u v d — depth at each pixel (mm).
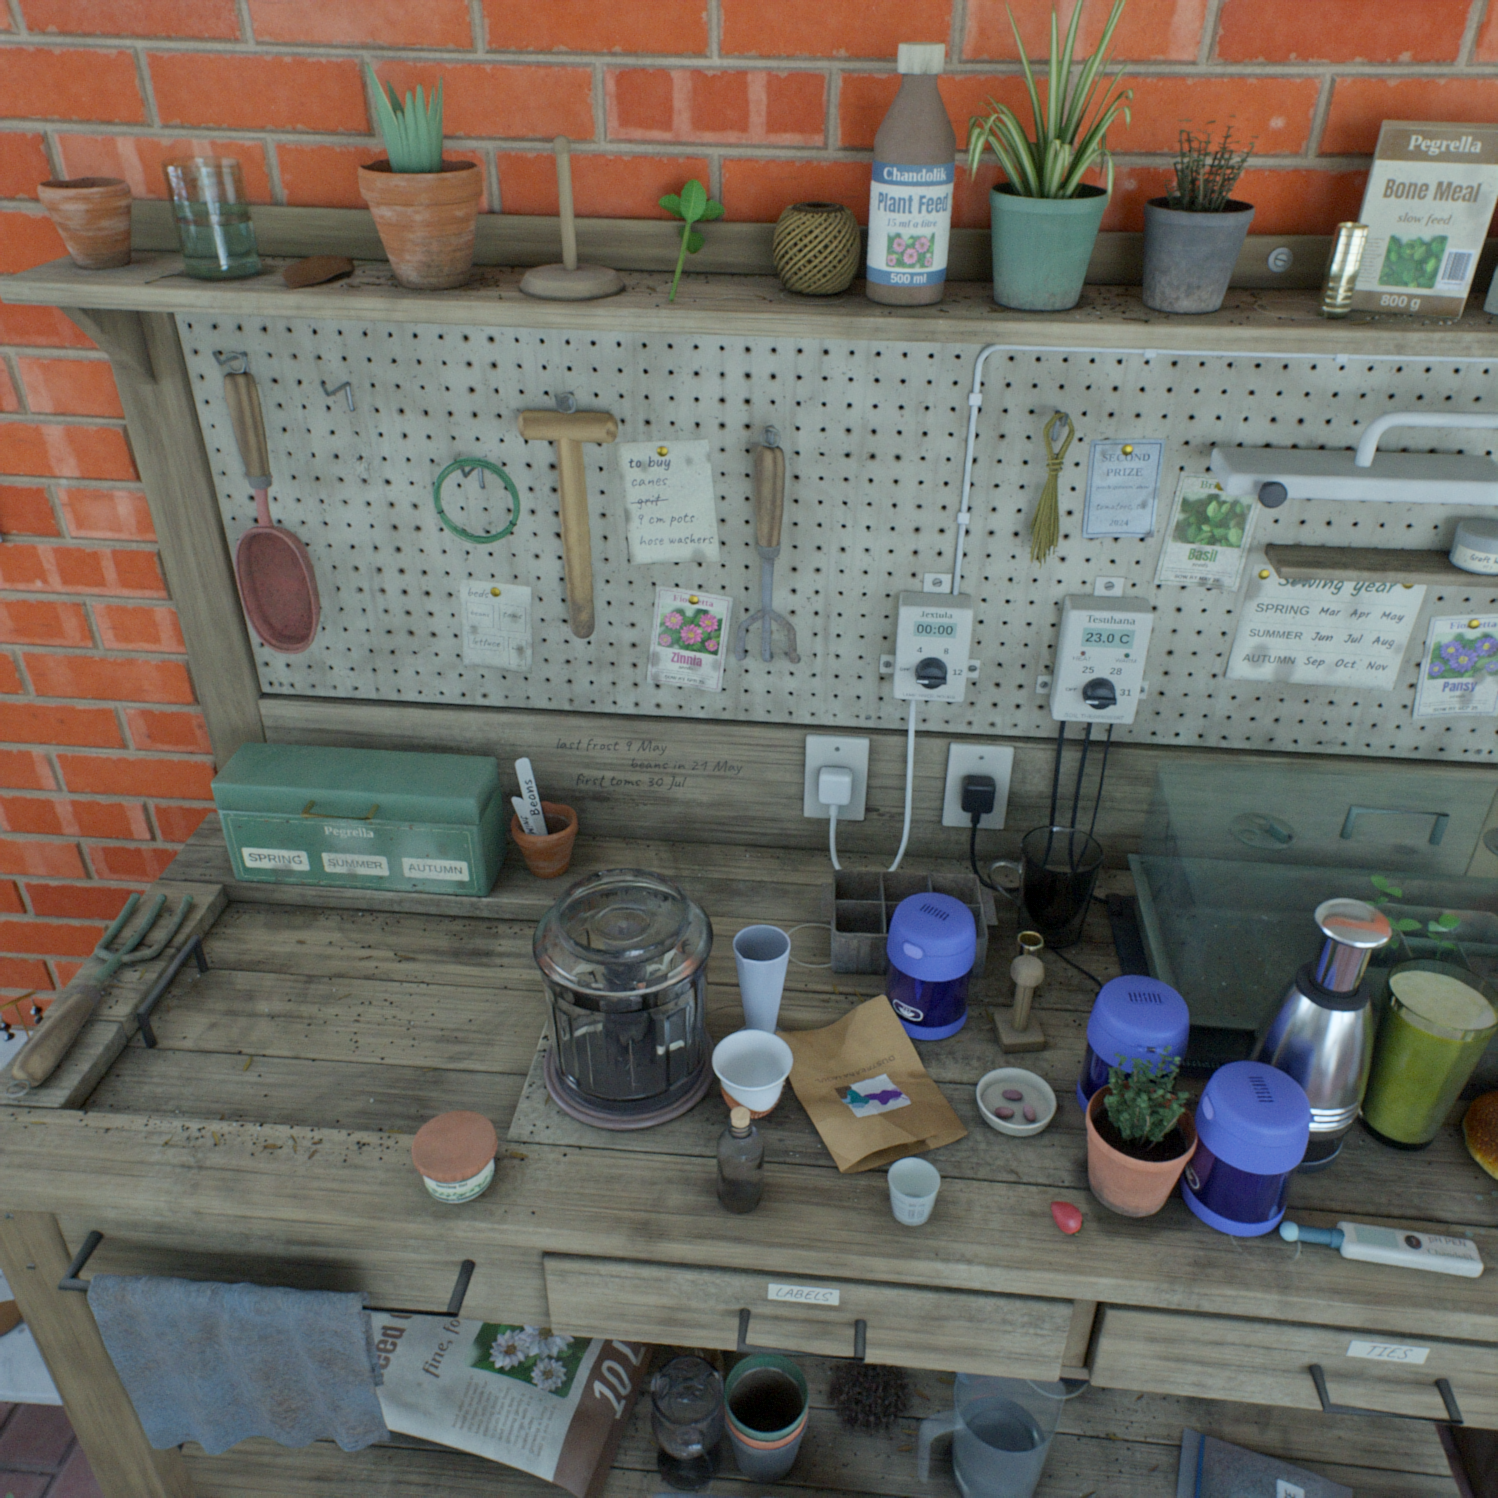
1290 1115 1016
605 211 1214
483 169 1205
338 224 1228
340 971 1376
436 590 1399
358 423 1307
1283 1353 1079
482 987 1360
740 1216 1081
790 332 1100
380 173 1082
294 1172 1116
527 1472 1545
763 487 1266
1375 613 1313
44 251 1285
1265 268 1173
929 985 1215
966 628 1320
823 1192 1103
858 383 1238
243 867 1445
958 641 1329
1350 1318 1030
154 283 1147
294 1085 1240
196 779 1615
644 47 1140
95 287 1137
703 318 1101
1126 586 1323
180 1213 1098
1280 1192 1045
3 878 1736
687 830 1526
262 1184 1105
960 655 1337
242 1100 1223
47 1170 1117
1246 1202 1047
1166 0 1087
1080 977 1337
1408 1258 1043
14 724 1596
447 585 1395
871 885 1405
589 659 1427
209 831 1538
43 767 1627
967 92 1135
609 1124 1153
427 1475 1541
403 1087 1238
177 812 1646
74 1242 1181
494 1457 1530
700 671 1421
